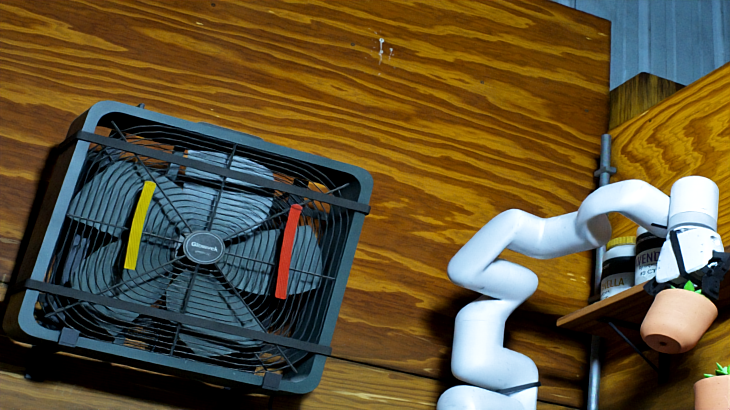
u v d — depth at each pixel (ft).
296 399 8.655
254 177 8.280
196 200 8.334
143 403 8.202
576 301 9.969
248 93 9.576
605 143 10.128
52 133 8.775
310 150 9.579
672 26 12.138
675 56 11.952
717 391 5.908
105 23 9.333
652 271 8.277
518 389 8.470
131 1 9.509
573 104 10.860
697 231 7.427
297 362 8.381
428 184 9.880
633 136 9.972
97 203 8.068
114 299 7.765
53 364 8.069
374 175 9.714
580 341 9.819
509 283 8.527
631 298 8.256
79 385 8.079
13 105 8.743
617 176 9.955
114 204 8.100
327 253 8.388
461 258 8.484
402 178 9.806
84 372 8.131
